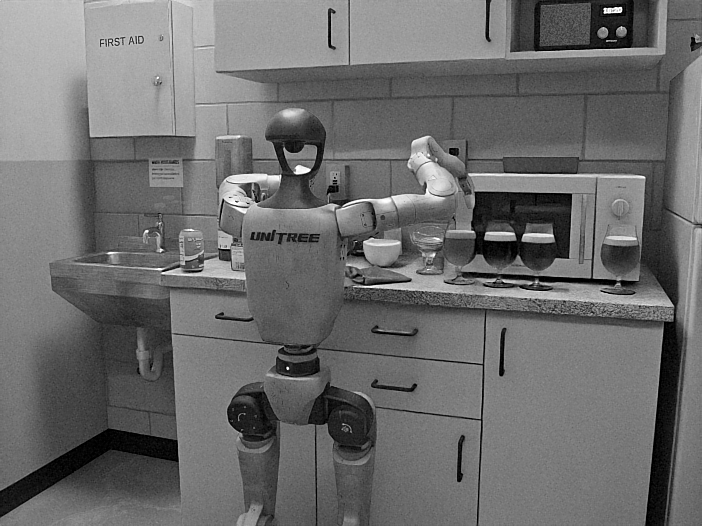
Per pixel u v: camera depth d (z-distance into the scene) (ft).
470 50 5.643
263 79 7.076
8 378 7.264
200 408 6.010
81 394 8.419
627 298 4.772
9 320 7.247
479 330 5.053
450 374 5.182
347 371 5.469
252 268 4.412
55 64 7.695
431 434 5.310
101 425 8.817
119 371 8.745
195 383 5.986
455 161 5.070
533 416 5.016
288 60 6.195
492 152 6.740
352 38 5.964
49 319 7.830
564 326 4.839
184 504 6.245
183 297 5.887
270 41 6.225
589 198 5.214
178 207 8.058
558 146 6.521
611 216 5.180
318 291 4.325
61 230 7.952
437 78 6.808
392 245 6.054
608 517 4.941
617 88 6.261
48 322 7.817
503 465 5.152
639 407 4.748
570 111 6.434
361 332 5.375
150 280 6.846
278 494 5.877
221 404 5.928
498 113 6.662
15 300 7.317
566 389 4.903
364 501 4.757
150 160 8.083
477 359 5.093
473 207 5.200
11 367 7.300
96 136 7.705
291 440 5.746
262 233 4.333
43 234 7.675
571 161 5.624
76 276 7.163
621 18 5.550
